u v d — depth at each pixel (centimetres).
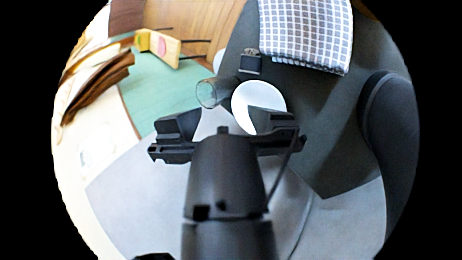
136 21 113.7
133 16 93.1
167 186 36.3
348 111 15.3
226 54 24.8
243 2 51.7
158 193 33.3
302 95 20.4
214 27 79.7
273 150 10.8
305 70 17.3
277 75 21.3
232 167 6.4
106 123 36.7
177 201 34.8
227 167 6.3
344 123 17.0
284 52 13.3
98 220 12.5
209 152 7.3
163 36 63.3
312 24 8.1
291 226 42.7
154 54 88.6
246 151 7.9
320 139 22.3
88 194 14.9
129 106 48.8
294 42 11.5
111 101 43.8
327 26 6.9
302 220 46.2
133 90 55.2
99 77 28.9
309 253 25.6
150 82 64.6
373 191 20.2
